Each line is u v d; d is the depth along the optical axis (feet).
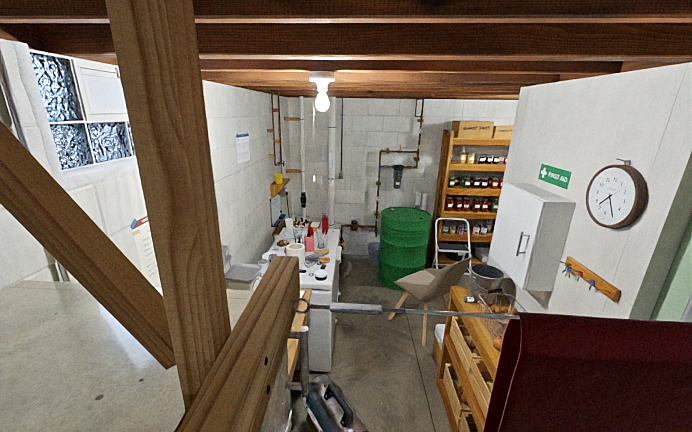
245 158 8.302
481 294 6.053
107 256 0.882
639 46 2.938
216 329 0.888
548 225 4.908
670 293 3.552
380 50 3.084
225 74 5.735
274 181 11.305
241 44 3.145
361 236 15.016
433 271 10.515
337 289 10.852
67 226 0.829
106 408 1.534
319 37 3.081
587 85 4.619
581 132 4.710
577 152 4.780
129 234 4.090
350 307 1.350
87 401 1.569
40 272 2.944
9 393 1.607
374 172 13.971
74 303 2.352
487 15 1.811
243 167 8.196
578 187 4.734
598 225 4.324
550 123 5.469
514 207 5.643
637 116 3.779
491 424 1.592
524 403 1.380
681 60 3.142
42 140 2.916
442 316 10.804
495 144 12.081
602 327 1.279
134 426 1.450
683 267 3.422
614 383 1.323
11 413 1.502
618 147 4.038
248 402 0.806
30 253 2.839
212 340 0.870
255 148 9.124
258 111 9.283
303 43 3.107
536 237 4.988
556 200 4.860
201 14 1.899
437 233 13.520
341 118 13.309
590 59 3.136
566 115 5.059
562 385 1.338
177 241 0.774
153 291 0.952
